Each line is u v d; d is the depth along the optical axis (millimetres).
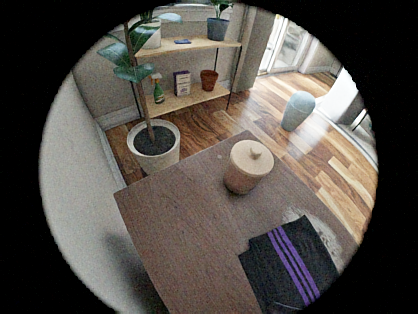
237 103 1577
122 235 454
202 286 241
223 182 360
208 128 1307
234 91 1651
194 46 830
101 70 855
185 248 273
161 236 279
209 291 237
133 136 848
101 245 284
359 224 944
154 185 336
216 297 233
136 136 852
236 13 1037
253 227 308
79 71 762
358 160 1340
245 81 1607
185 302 224
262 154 289
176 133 894
